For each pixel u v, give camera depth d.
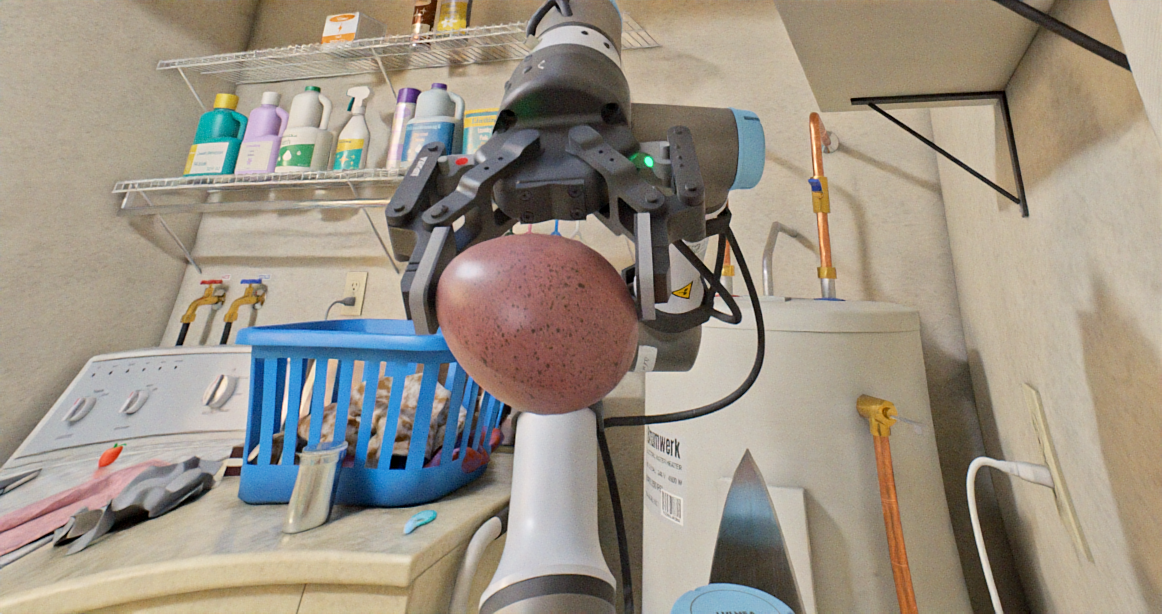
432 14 2.088
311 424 1.230
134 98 2.130
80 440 1.832
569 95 0.355
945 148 1.399
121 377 1.900
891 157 1.675
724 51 1.912
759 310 0.561
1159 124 0.176
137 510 1.296
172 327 2.169
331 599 1.010
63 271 1.959
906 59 0.616
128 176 2.098
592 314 0.237
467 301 0.242
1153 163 0.353
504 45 2.159
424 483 1.166
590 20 0.451
